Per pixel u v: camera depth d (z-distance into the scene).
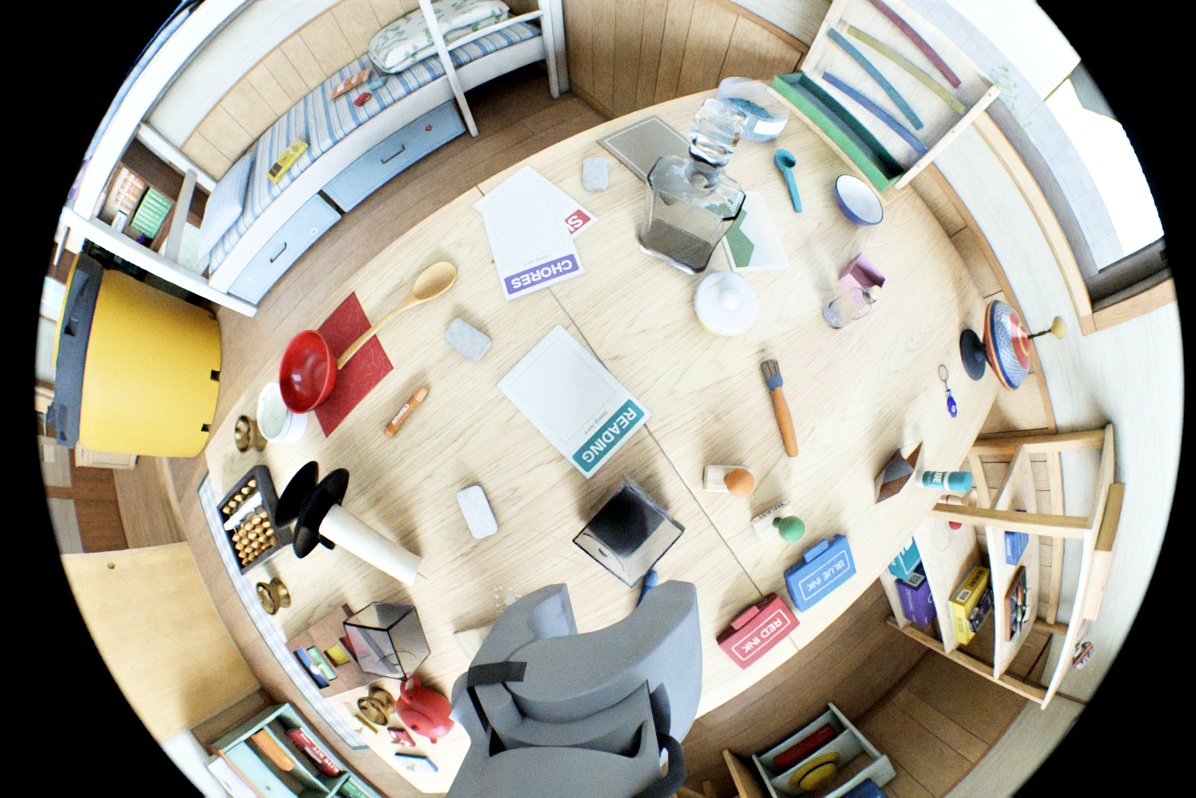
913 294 0.436
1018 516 0.322
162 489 0.998
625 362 0.410
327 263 1.227
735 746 0.940
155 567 0.554
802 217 0.447
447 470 0.388
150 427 0.634
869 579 0.371
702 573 0.375
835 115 0.472
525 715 0.086
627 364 0.410
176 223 0.589
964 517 0.476
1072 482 0.268
